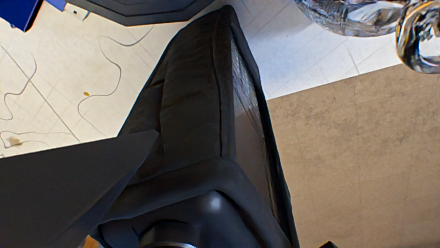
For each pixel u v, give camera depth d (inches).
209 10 7.22
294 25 7.45
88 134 9.77
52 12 7.22
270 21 7.39
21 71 8.27
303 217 73.44
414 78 48.36
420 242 82.11
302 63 8.12
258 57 8.00
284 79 8.43
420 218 74.49
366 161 60.84
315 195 67.91
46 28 7.48
